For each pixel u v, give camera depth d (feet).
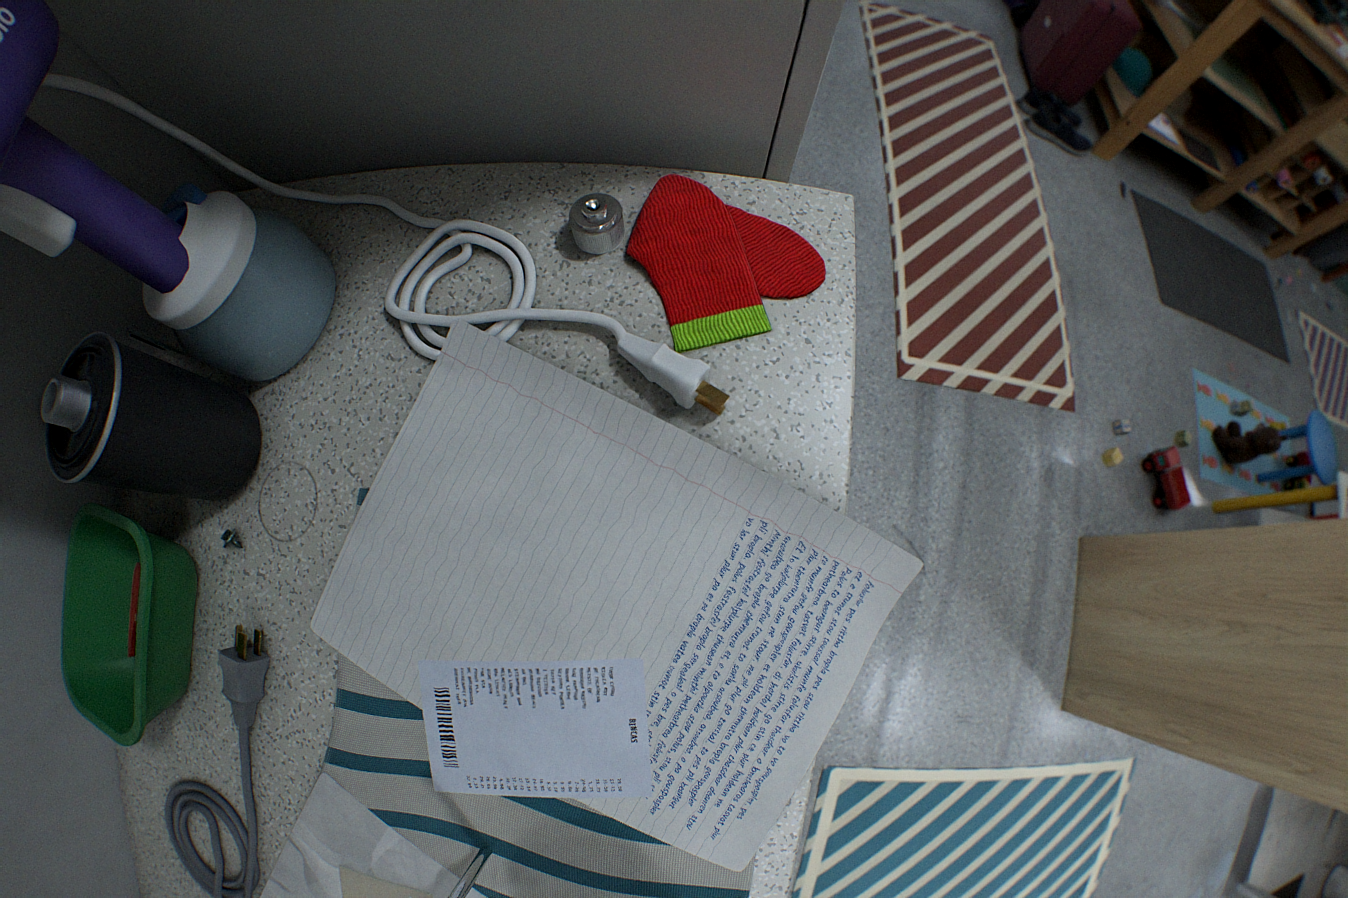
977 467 3.812
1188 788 3.422
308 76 0.721
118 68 0.516
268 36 0.590
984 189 4.119
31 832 0.488
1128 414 3.879
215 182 0.983
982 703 3.592
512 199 0.948
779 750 0.822
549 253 0.932
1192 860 3.297
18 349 0.537
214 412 0.727
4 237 0.436
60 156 0.304
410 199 0.952
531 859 0.799
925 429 3.846
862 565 0.843
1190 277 4.078
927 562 3.726
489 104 0.870
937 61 4.350
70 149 0.321
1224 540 2.208
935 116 4.227
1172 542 2.678
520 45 0.717
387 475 0.874
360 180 0.962
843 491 0.880
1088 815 3.422
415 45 0.693
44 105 0.409
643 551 0.861
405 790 0.812
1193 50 2.352
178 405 0.636
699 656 0.843
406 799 0.810
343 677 0.832
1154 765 3.475
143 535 0.676
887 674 3.629
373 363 0.908
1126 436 3.854
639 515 0.870
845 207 0.948
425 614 0.849
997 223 4.072
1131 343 3.968
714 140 0.952
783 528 0.853
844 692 0.838
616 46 0.721
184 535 0.867
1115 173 4.242
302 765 0.815
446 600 0.852
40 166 0.279
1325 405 3.934
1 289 0.463
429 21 0.640
